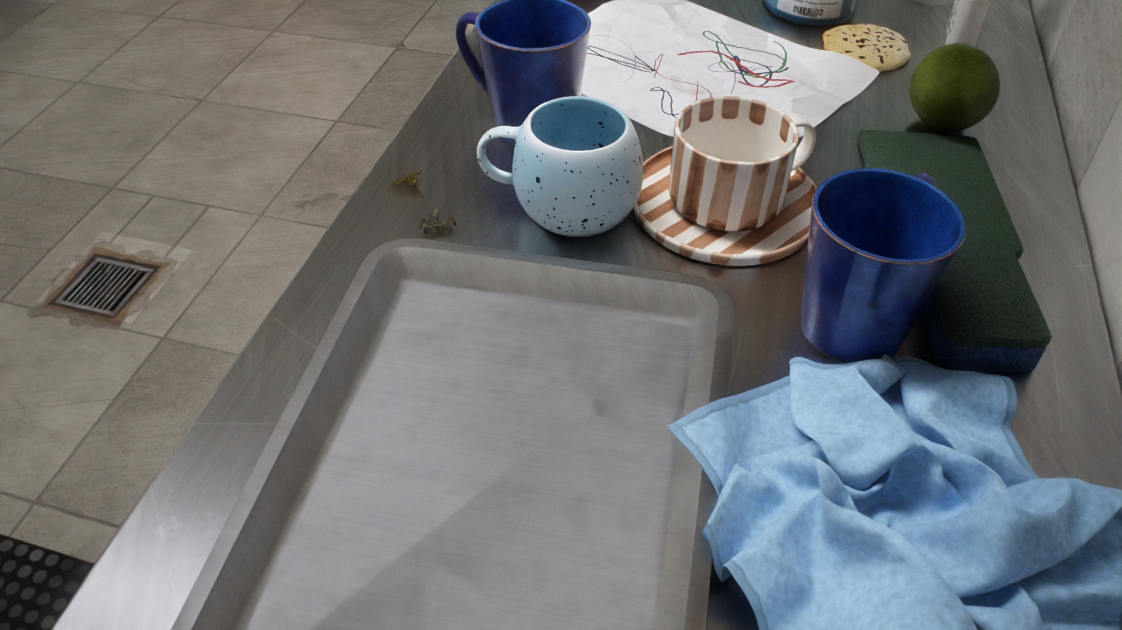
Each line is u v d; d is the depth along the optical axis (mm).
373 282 599
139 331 1782
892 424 486
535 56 664
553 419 538
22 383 1681
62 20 2733
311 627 444
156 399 1657
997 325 554
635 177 628
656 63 839
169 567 468
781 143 665
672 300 597
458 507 495
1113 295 611
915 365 559
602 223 633
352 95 2408
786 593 446
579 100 650
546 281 609
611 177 611
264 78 2473
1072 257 649
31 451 1569
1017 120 778
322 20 2716
